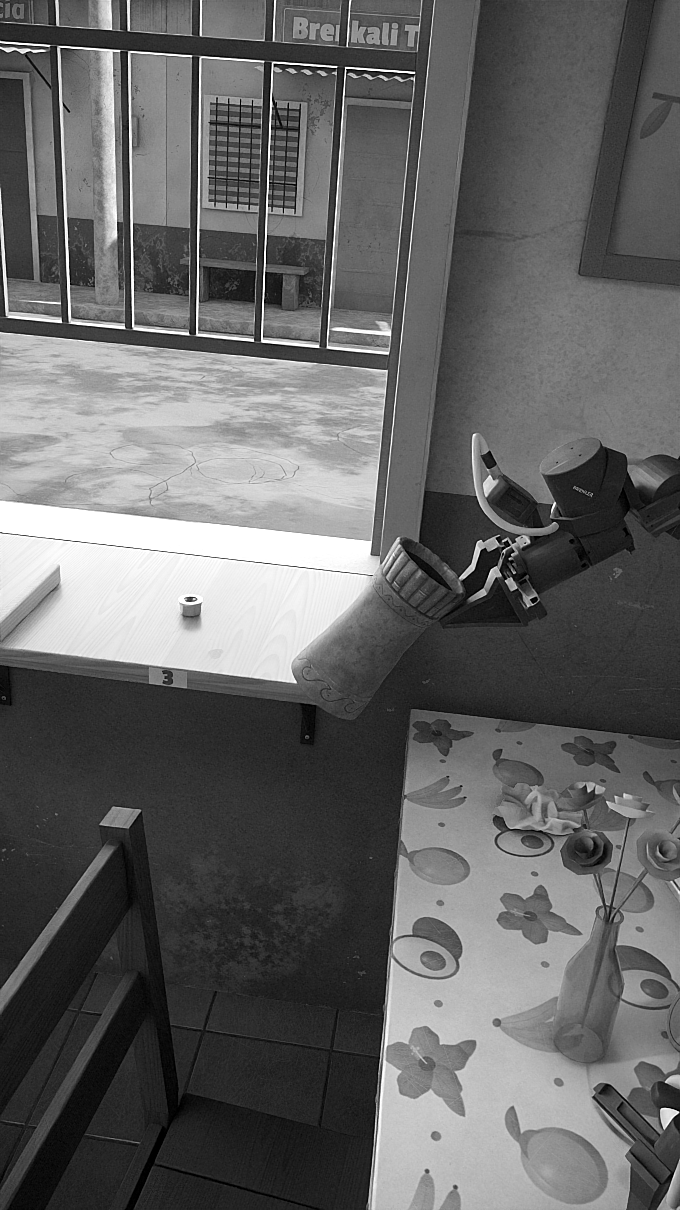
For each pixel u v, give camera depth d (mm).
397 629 947
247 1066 1800
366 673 966
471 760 1441
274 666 1245
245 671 1227
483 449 911
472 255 1337
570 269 1329
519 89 1250
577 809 873
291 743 1695
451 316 1373
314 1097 1751
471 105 1263
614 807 910
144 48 1357
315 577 1522
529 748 1483
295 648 1295
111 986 1947
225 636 1312
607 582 1506
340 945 1869
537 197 1298
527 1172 850
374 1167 847
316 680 973
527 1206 822
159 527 1671
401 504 1405
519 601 917
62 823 1829
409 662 1604
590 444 914
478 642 1574
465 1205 818
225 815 1776
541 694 1598
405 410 1349
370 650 956
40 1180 897
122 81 1383
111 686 1692
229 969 1929
